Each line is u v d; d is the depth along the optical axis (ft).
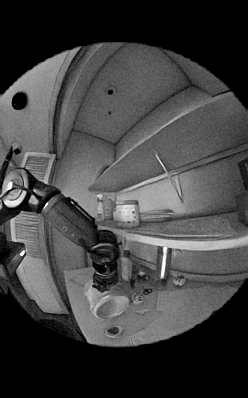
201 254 1.002
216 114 0.290
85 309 0.514
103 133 3.815
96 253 0.458
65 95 0.727
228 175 0.769
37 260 1.356
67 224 0.426
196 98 0.844
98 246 0.463
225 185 0.838
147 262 2.011
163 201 2.057
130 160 1.557
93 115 2.707
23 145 2.952
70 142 3.150
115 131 3.727
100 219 2.149
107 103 2.207
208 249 0.261
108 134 3.906
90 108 2.340
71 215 0.463
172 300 0.566
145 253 2.220
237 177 0.589
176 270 1.297
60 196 0.478
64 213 0.442
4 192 0.228
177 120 0.636
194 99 0.918
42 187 0.419
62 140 2.064
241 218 0.206
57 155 2.480
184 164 1.542
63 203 0.466
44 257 1.517
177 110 1.546
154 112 2.335
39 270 1.264
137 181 2.640
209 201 1.124
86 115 2.647
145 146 1.170
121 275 1.688
